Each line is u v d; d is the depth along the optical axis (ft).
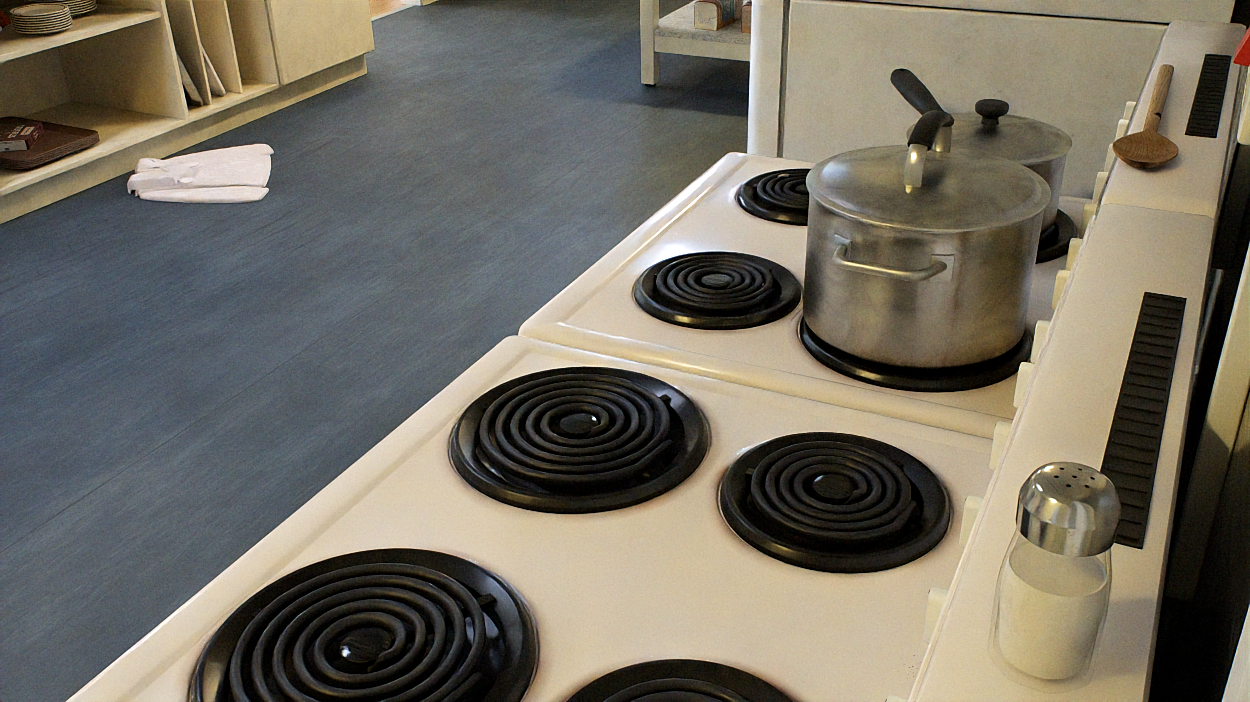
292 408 9.129
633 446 3.253
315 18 15.893
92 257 11.714
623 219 12.328
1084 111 5.253
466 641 2.621
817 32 5.616
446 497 3.158
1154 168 3.101
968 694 1.492
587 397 3.484
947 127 3.702
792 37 5.680
